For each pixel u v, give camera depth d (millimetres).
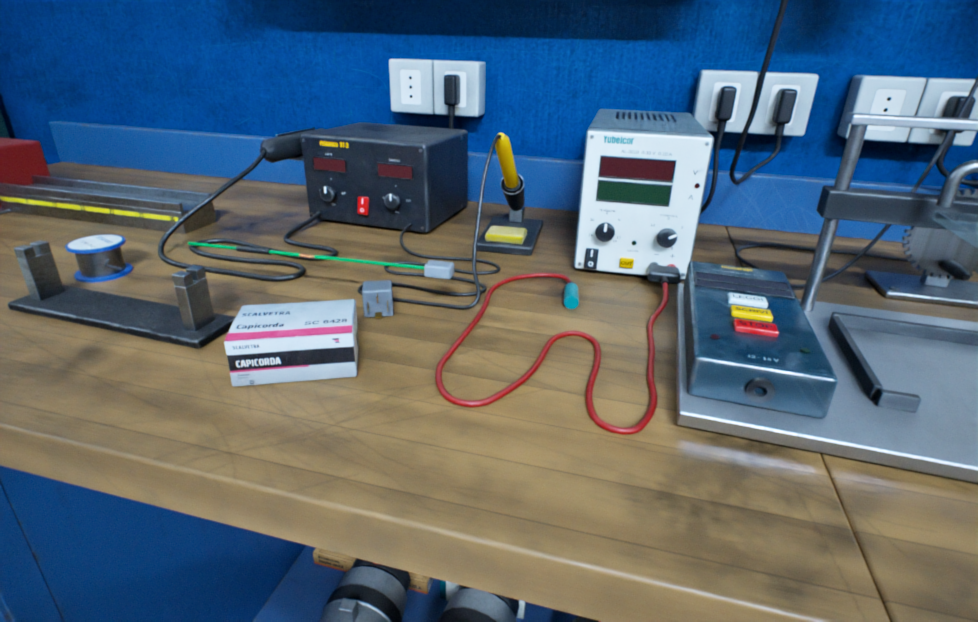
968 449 343
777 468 347
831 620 254
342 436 363
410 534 301
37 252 511
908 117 439
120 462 344
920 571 279
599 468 342
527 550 285
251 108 997
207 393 403
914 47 717
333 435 364
